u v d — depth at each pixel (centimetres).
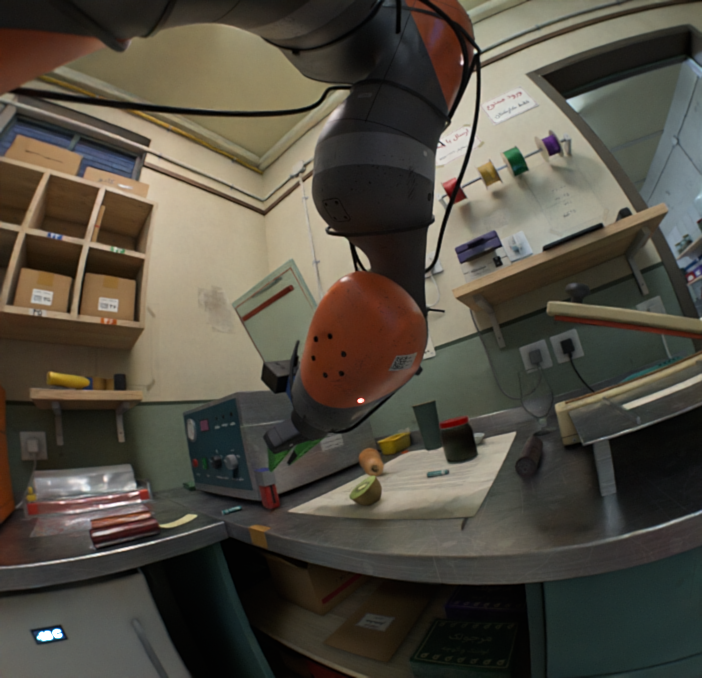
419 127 23.3
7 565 11.2
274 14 11.1
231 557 81.6
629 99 134.1
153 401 84.6
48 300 48.3
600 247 56.0
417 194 25.3
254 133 149.3
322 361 28.8
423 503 37.7
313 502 49.5
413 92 21.4
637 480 20.0
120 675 14.4
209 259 123.8
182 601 54.5
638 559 12.3
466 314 92.4
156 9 6.2
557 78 77.1
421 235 30.4
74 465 54.5
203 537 37.9
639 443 27.9
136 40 65.9
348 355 26.8
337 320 26.8
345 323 26.3
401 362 27.3
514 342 82.8
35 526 26.6
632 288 62.7
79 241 57.1
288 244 148.3
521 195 83.6
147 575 57.0
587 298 70.8
